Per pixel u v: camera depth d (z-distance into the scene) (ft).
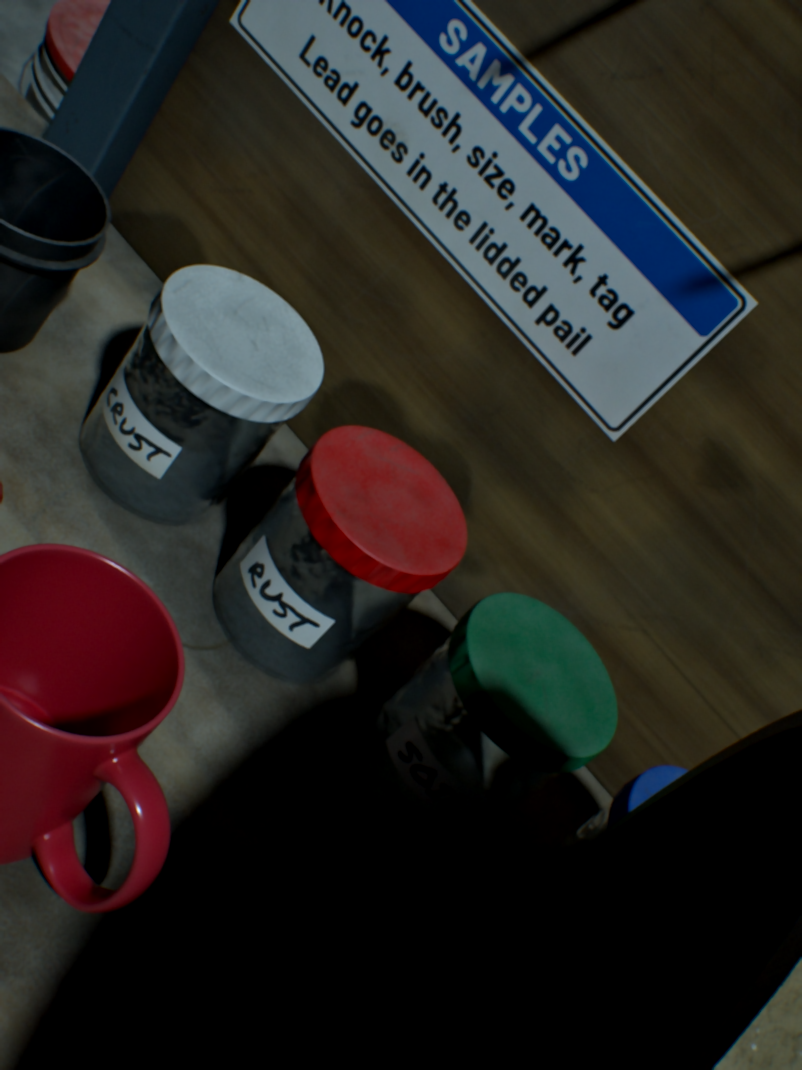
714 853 1.422
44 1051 1.455
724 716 2.121
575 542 2.161
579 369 2.049
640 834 1.476
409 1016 1.511
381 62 2.054
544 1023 1.508
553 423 2.108
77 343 2.212
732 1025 0.725
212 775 1.823
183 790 1.779
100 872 1.631
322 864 1.840
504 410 2.149
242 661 1.987
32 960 1.511
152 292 2.421
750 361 1.900
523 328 2.077
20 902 1.546
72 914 1.575
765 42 1.743
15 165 2.064
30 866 1.581
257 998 1.651
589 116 1.906
